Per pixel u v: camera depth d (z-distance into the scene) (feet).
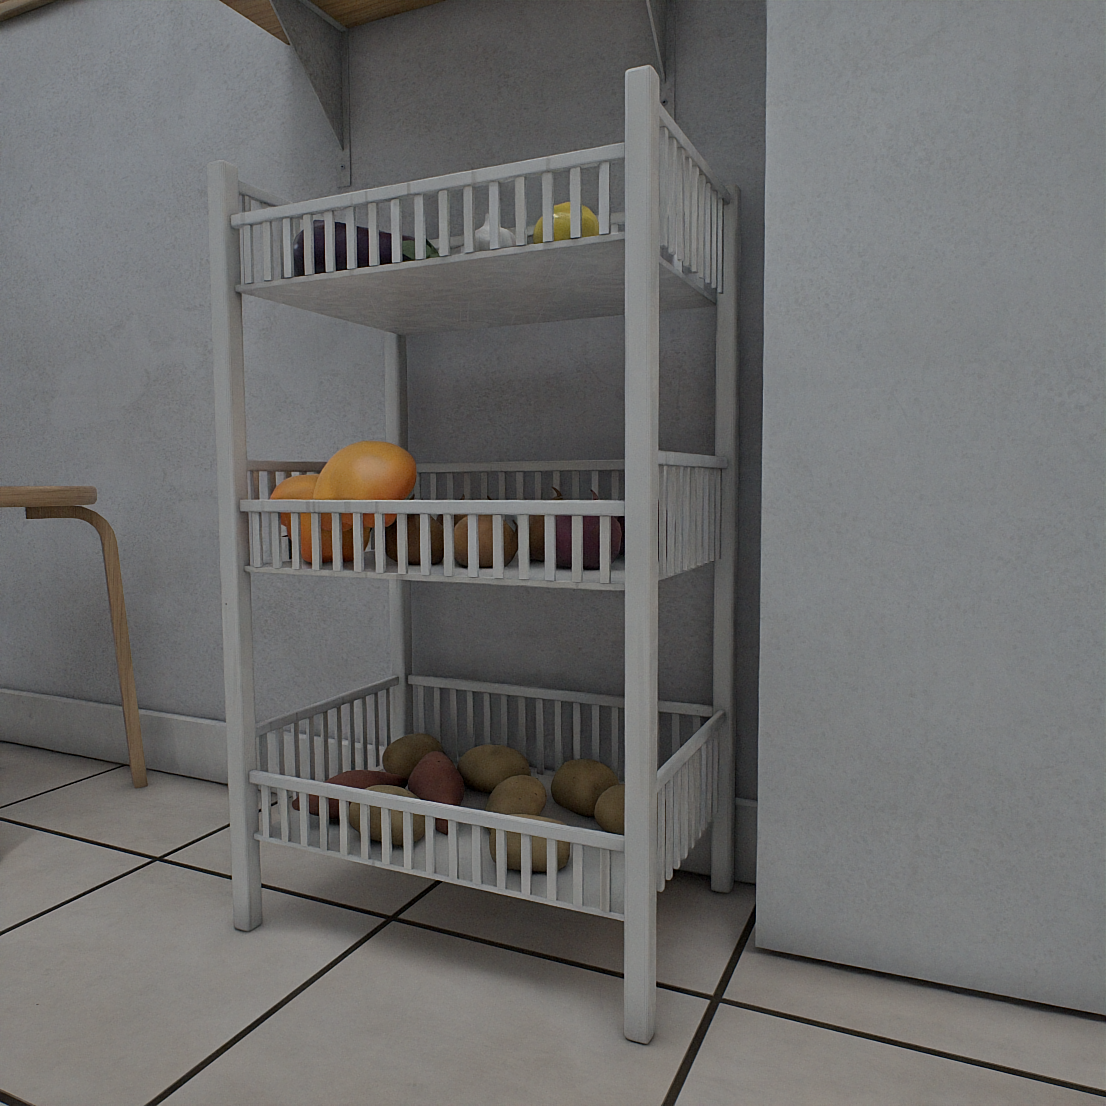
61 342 4.578
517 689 3.410
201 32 4.017
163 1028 2.337
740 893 3.093
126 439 4.421
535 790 2.856
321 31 3.564
